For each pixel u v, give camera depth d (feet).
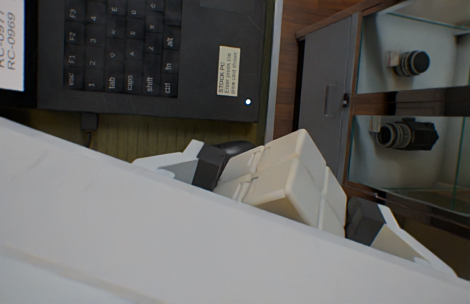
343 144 3.458
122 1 1.002
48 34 0.950
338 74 3.576
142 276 0.186
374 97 3.030
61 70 0.971
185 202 0.257
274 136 4.597
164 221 0.231
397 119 3.605
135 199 0.242
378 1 3.026
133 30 1.021
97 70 1.002
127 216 0.224
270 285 0.209
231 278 0.205
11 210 0.198
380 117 3.369
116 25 1.004
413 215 2.586
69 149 0.272
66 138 1.052
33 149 0.257
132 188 0.252
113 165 0.271
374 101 3.028
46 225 0.197
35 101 0.946
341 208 0.438
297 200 0.342
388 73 3.499
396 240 0.373
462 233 2.208
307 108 4.167
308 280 0.223
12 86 0.841
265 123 1.270
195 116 1.115
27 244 0.181
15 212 0.198
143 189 0.255
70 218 0.207
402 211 2.690
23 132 0.274
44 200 0.214
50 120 1.032
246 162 0.450
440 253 4.861
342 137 3.478
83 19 0.974
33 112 1.015
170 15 1.051
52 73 0.965
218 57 1.117
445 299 0.250
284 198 0.339
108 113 1.029
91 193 0.233
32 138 0.269
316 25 4.018
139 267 0.191
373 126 3.444
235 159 0.481
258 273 0.215
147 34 1.036
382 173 3.622
